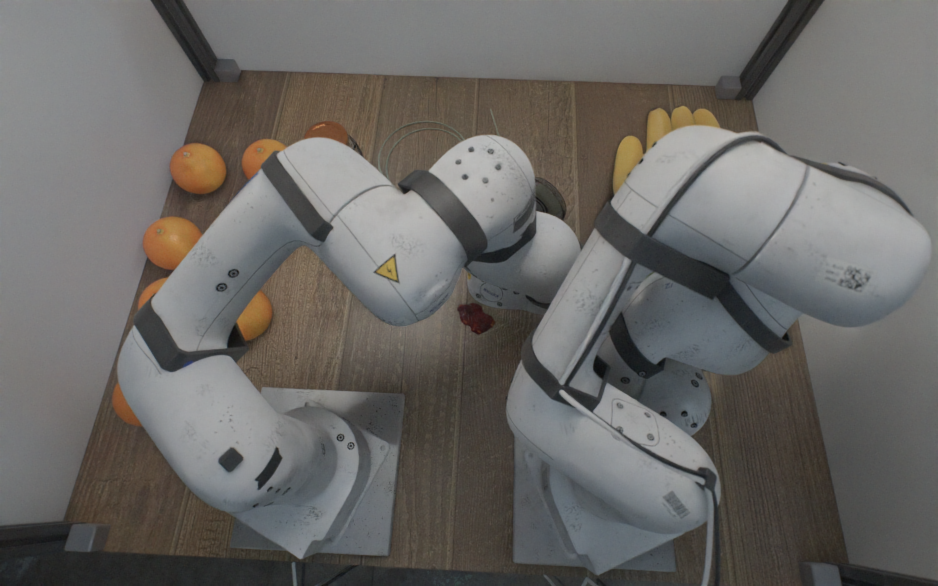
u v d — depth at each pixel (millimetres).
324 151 374
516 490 615
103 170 656
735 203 296
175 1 752
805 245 287
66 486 618
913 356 519
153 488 629
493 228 360
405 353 693
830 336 643
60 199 591
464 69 862
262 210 376
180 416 373
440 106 855
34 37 549
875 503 560
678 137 316
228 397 388
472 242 352
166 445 374
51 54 571
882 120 573
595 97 861
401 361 689
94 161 640
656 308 432
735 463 638
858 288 284
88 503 623
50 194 577
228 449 360
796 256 291
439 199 344
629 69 845
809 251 287
